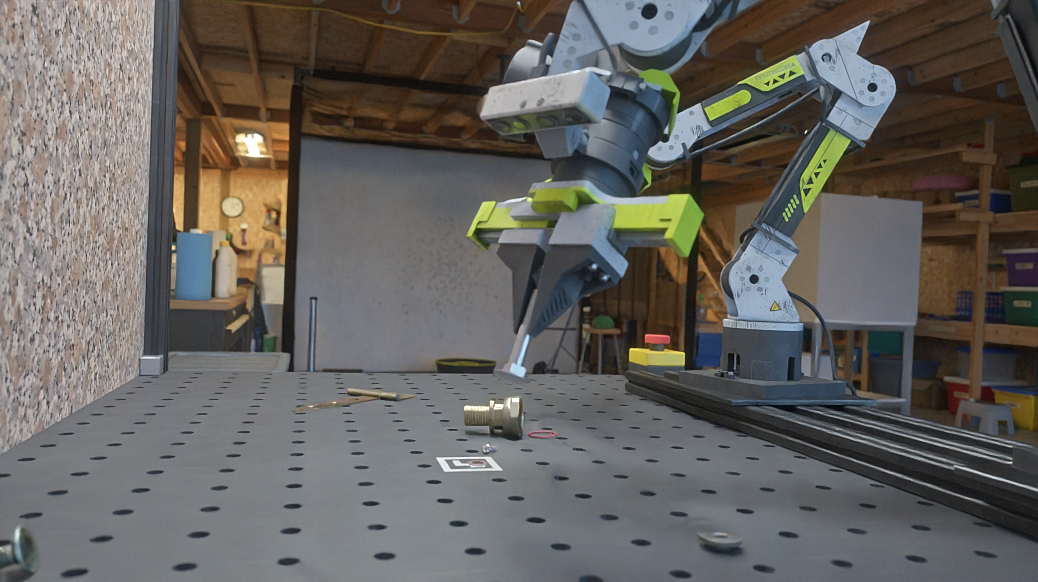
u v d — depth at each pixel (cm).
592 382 122.8
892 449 62.1
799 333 90.7
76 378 80.2
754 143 814.5
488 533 46.4
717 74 577.0
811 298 573.8
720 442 77.6
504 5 472.1
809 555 44.7
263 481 56.0
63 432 69.9
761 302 90.6
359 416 84.1
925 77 547.3
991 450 63.3
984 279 648.0
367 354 768.7
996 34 452.6
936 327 697.1
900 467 61.7
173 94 112.3
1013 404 629.1
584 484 58.8
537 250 51.7
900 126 737.3
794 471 66.0
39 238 67.9
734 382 88.2
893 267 588.0
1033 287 611.2
